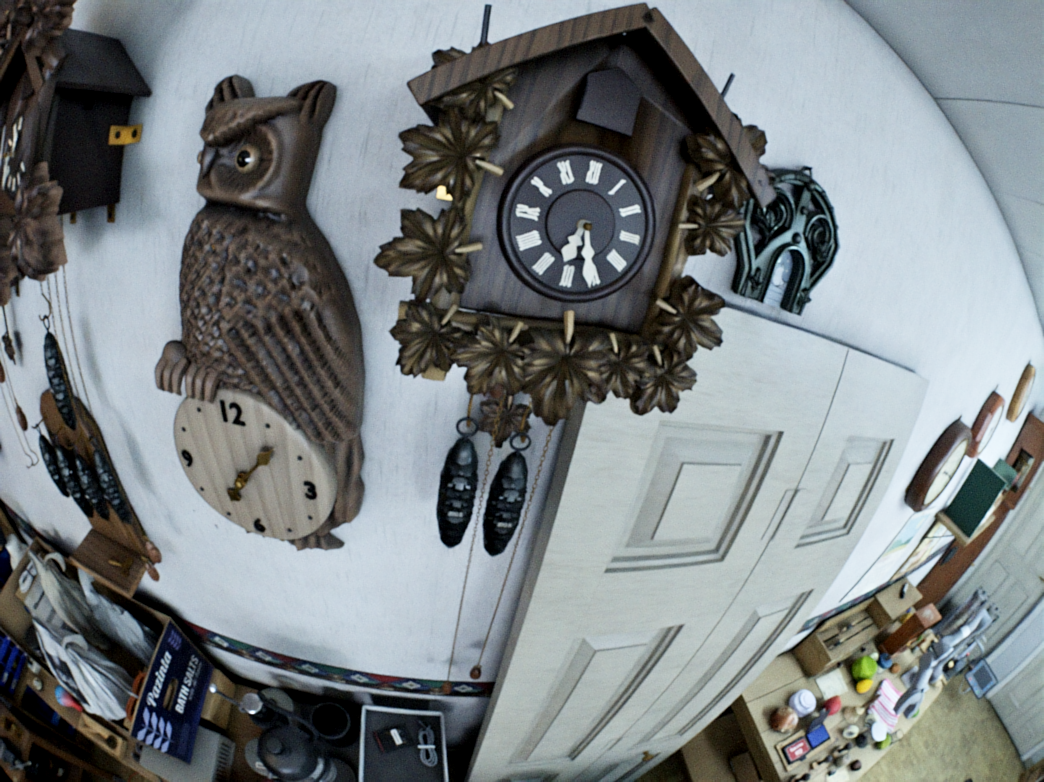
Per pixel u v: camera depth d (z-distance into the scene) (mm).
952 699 840
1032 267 375
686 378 207
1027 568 920
